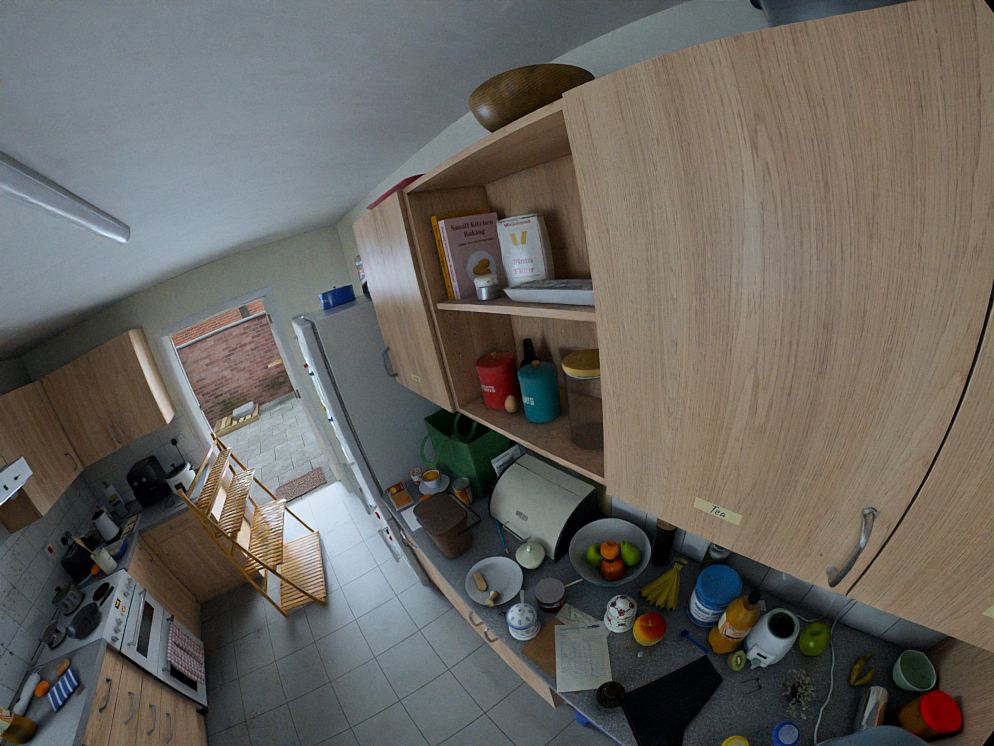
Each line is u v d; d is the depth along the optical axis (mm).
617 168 364
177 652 959
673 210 334
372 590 1905
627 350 474
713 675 510
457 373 1055
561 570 982
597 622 775
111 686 446
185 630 1211
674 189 321
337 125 746
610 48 495
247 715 951
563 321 960
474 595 939
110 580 889
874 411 209
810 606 531
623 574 867
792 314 267
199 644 1248
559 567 996
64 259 510
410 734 994
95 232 463
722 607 594
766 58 164
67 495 1077
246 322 5468
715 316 346
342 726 1007
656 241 370
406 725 1041
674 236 348
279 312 2329
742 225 277
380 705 1145
